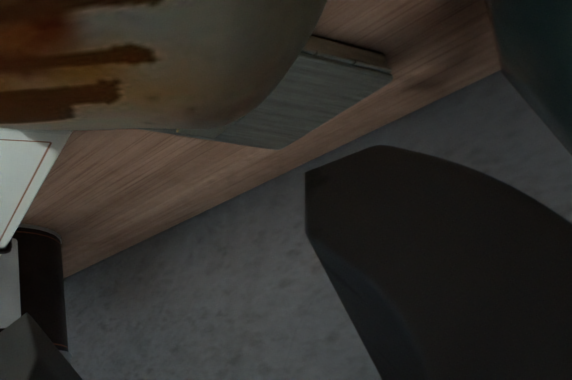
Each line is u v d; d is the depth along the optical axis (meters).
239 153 0.306
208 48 0.092
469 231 0.067
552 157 0.239
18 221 0.245
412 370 0.074
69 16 0.087
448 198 0.076
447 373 0.054
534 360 0.051
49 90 0.099
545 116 0.139
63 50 0.091
